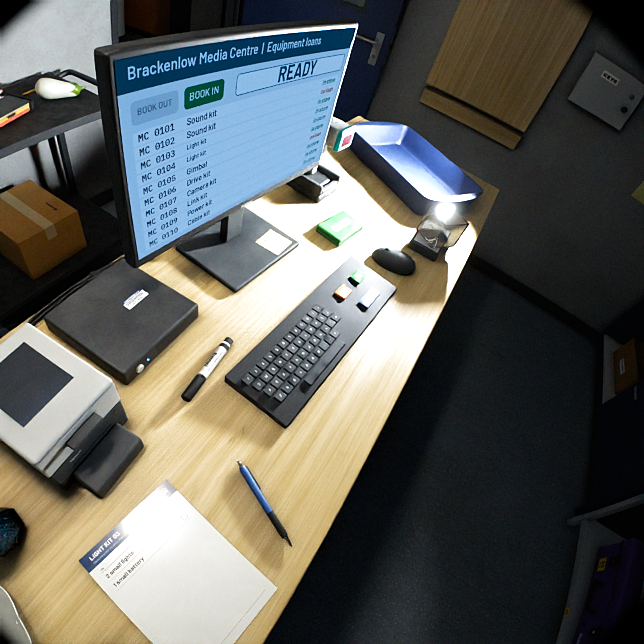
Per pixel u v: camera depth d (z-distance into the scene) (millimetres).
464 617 1271
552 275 2306
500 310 2353
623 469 1486
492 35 1629
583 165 1837
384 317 795
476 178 1314
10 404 401
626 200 1815
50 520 446
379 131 1237
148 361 596
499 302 2399
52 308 624
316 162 864
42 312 618
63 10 1263
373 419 644
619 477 1482
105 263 1867
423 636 1209
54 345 457
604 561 1318
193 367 626
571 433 1895
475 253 2504
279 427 598
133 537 460
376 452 1597
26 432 389
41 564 414
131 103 395
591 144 1754
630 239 1919
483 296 2396
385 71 2070
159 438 545
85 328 575
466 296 2355
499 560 1425
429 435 1703
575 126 1746
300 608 1194
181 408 580
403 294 851
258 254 804
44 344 454
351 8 1806
